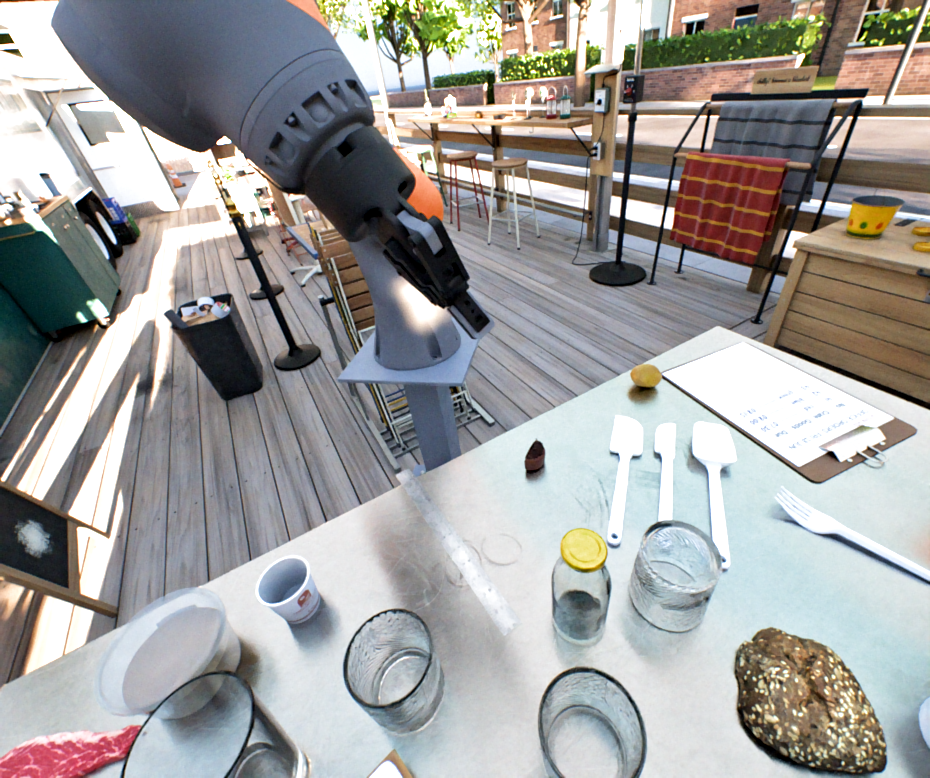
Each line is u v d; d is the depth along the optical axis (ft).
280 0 0.848
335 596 1.745
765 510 1.859
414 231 0.941
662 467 2.073
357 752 1.327
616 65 9.372
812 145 7.094
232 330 7.380
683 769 1.219
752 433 2.210
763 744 1.244
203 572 5.111
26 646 4.601
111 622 4.720
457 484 2.158
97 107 23.125
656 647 1.475
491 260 12.591
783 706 1.231
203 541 5.478
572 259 11.994
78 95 19.996
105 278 12.163
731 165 7.707
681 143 8.499
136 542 5.575
